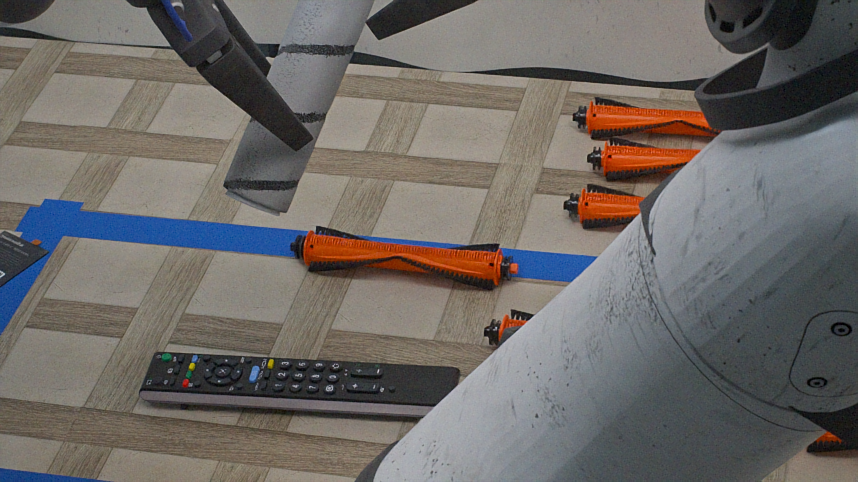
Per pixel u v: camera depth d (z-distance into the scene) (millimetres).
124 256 1709
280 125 1383
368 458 1496
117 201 1773
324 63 1413
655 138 1802
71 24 1982
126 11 1960
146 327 1632
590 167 1773
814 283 687
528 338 835
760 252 696
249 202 1417
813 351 708
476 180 1767
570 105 1852
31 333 1635
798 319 699
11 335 1634
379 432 1518
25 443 1531
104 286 1678
